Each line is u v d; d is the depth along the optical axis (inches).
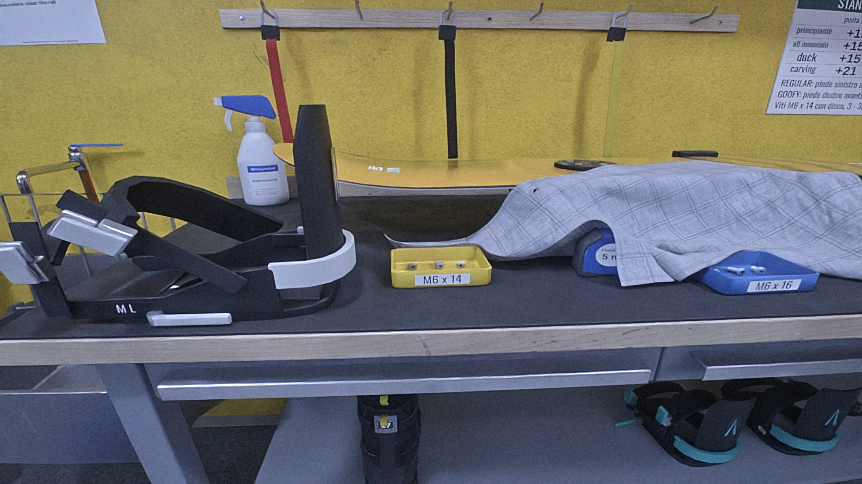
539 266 22.29
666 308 17.62
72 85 34.31
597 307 17.77
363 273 21.48
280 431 41.66
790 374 19.11
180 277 19.72
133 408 19.62
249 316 16.71
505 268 22.05
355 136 37.35
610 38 33.11
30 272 14.14
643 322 16.70
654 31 34.86
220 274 15.51
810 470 36.28
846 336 17.50
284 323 16.59
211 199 19.01
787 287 18.71
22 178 30.02
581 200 23.48
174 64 34.08
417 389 18.24
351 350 16.39
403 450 32.64
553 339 16.67
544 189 23.12
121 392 19.17
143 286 18.62
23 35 32.47
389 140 37.66
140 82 34.51
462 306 17.96
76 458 31.01
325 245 16.94
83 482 43.27
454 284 19.72
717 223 24.58
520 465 37.55
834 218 21.66
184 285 19.37
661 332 16.82
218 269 15.42
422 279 19.45
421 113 36.80
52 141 36.12
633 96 37.06
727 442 35.20
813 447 36.42
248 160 33.79
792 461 37.34
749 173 24.88
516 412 44.21
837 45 35.87
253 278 15.99
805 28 35.16
